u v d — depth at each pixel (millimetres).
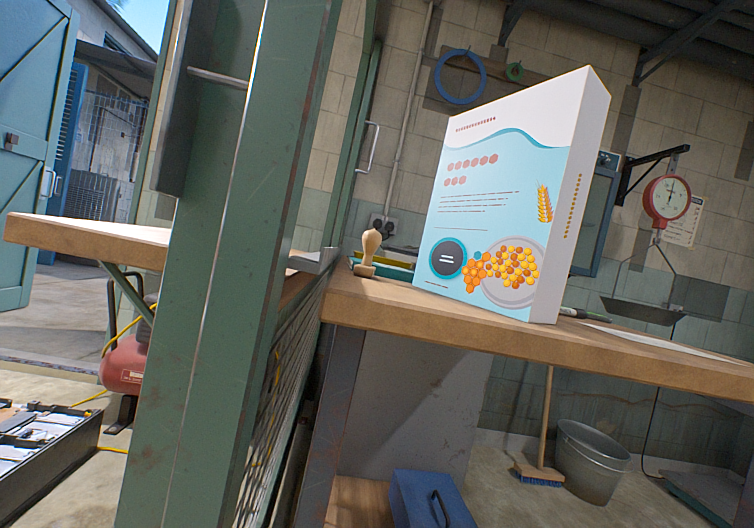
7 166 1717
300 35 172
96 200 3553
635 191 1541
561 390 1567
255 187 175
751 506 336
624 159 1521
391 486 890
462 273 379
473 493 1192
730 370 282
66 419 951
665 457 1645
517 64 1371
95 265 3498
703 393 280
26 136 1769
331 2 175
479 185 379
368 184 1418
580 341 266
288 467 1118
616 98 1504
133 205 1326
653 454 1637
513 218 331
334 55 1372
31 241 284
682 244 1581
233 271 176
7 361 1384
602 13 1341
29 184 1862
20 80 1690
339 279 322
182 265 250
